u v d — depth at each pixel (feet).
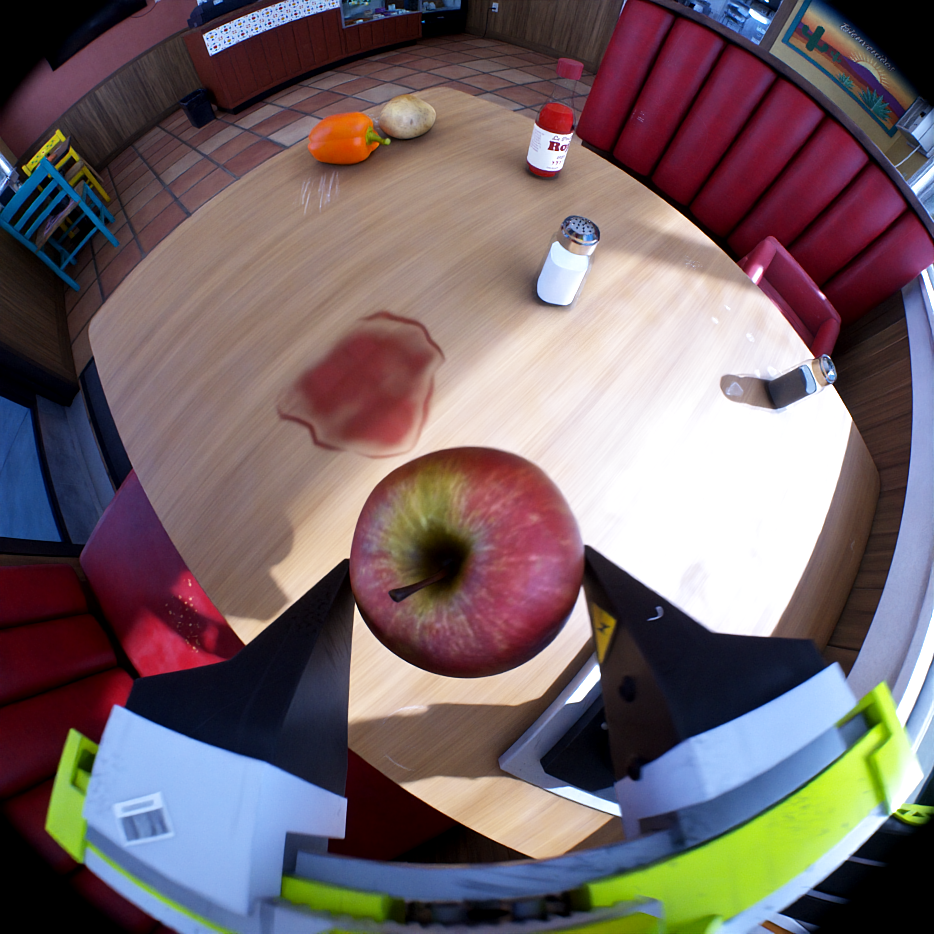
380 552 0.253
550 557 0.234
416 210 1.132
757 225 1.973
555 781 0.743
